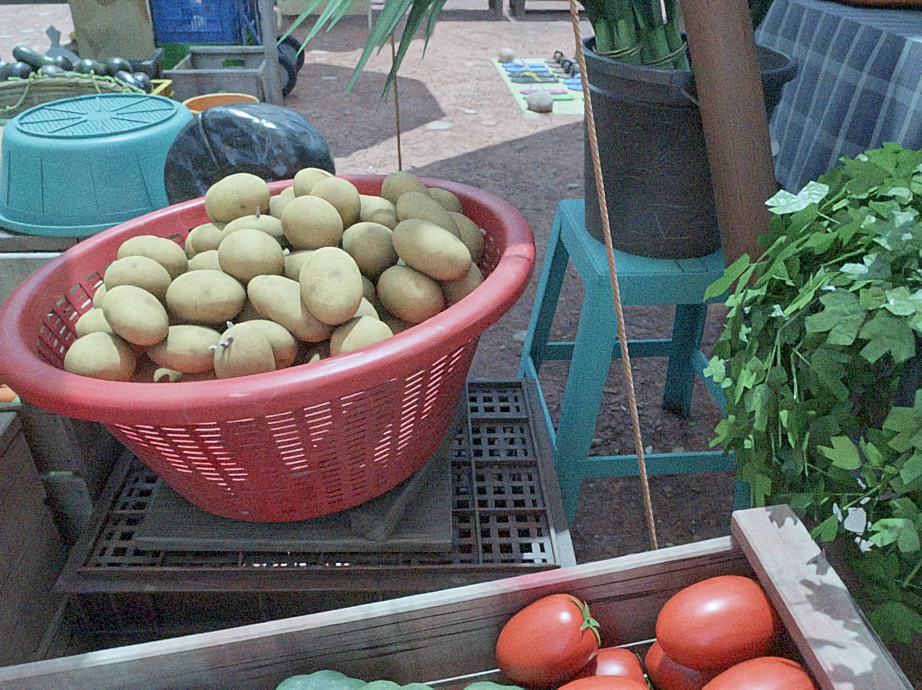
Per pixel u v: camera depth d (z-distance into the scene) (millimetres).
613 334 980
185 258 742
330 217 678
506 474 866
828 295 381
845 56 967
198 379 667
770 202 529
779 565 463
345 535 745
